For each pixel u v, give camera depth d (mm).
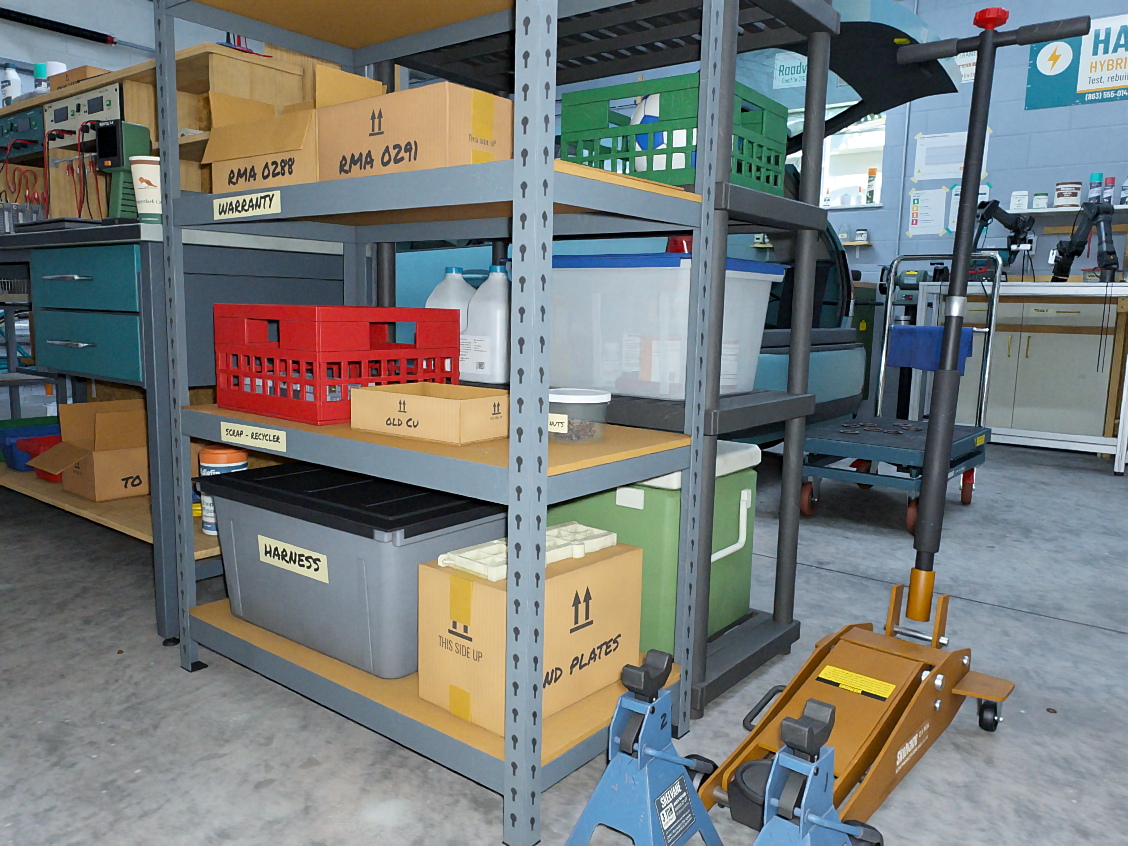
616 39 1836
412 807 1266
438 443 1295
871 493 3540
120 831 1193
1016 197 5108
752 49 1802
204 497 2015
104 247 1810
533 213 1043
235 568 1632
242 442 1505
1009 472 4089
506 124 1321
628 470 1273
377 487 1571
